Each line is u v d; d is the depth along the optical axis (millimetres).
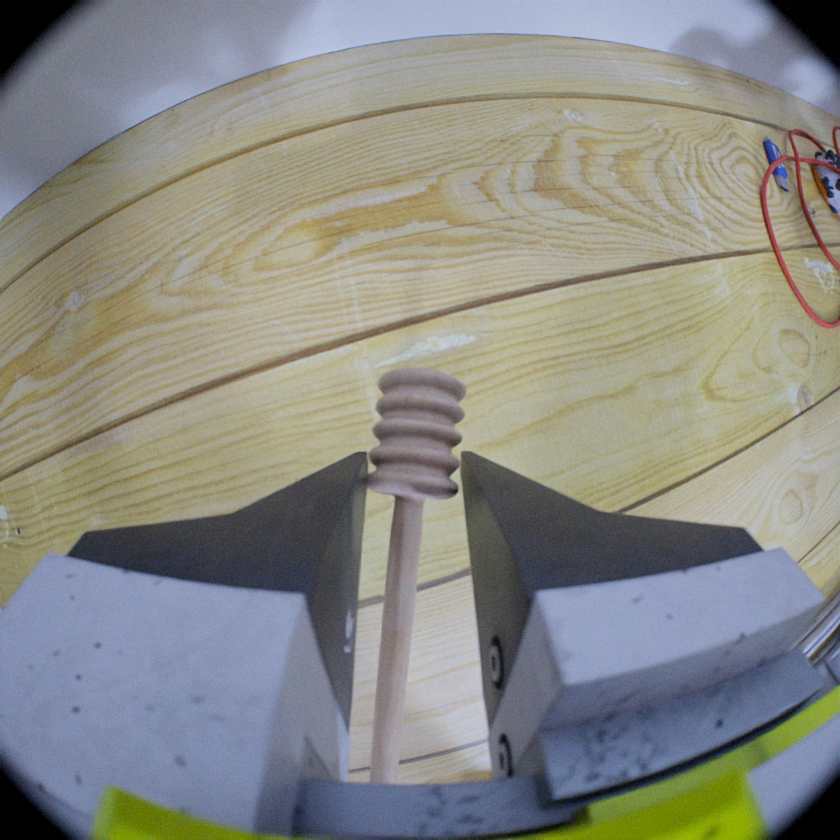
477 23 173
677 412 204
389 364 189
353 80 179
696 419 205
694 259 202
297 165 180
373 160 183
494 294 192
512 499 65
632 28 173
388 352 188
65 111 119
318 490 69
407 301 188
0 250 159
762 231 208
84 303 171
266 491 186
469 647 198
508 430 195
